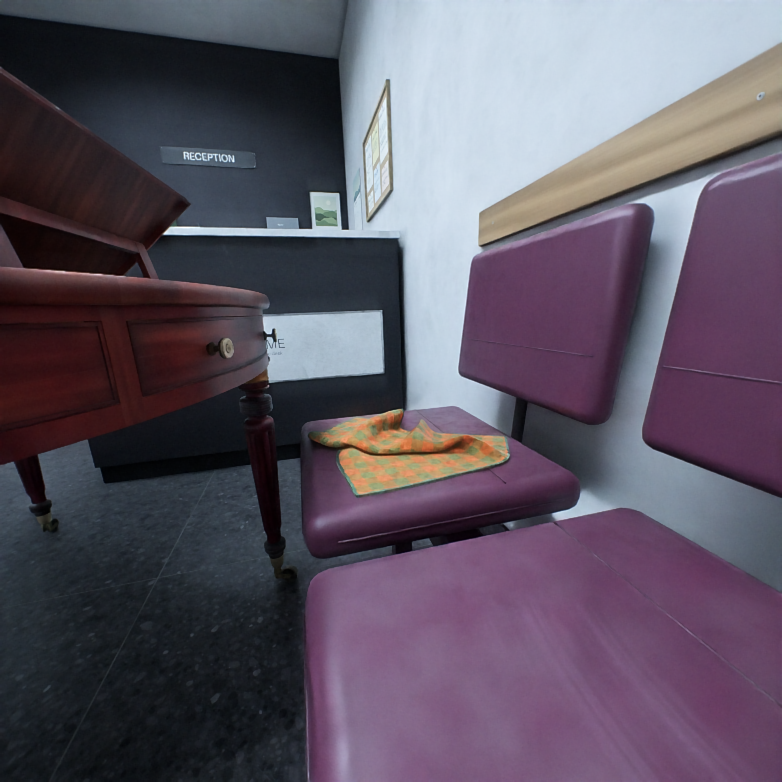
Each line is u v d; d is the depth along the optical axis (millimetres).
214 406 1624
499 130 866
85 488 1565
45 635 834
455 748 218
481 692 249
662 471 545
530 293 676
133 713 661
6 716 664
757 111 387
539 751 215
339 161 3068
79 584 992
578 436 709
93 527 1265
